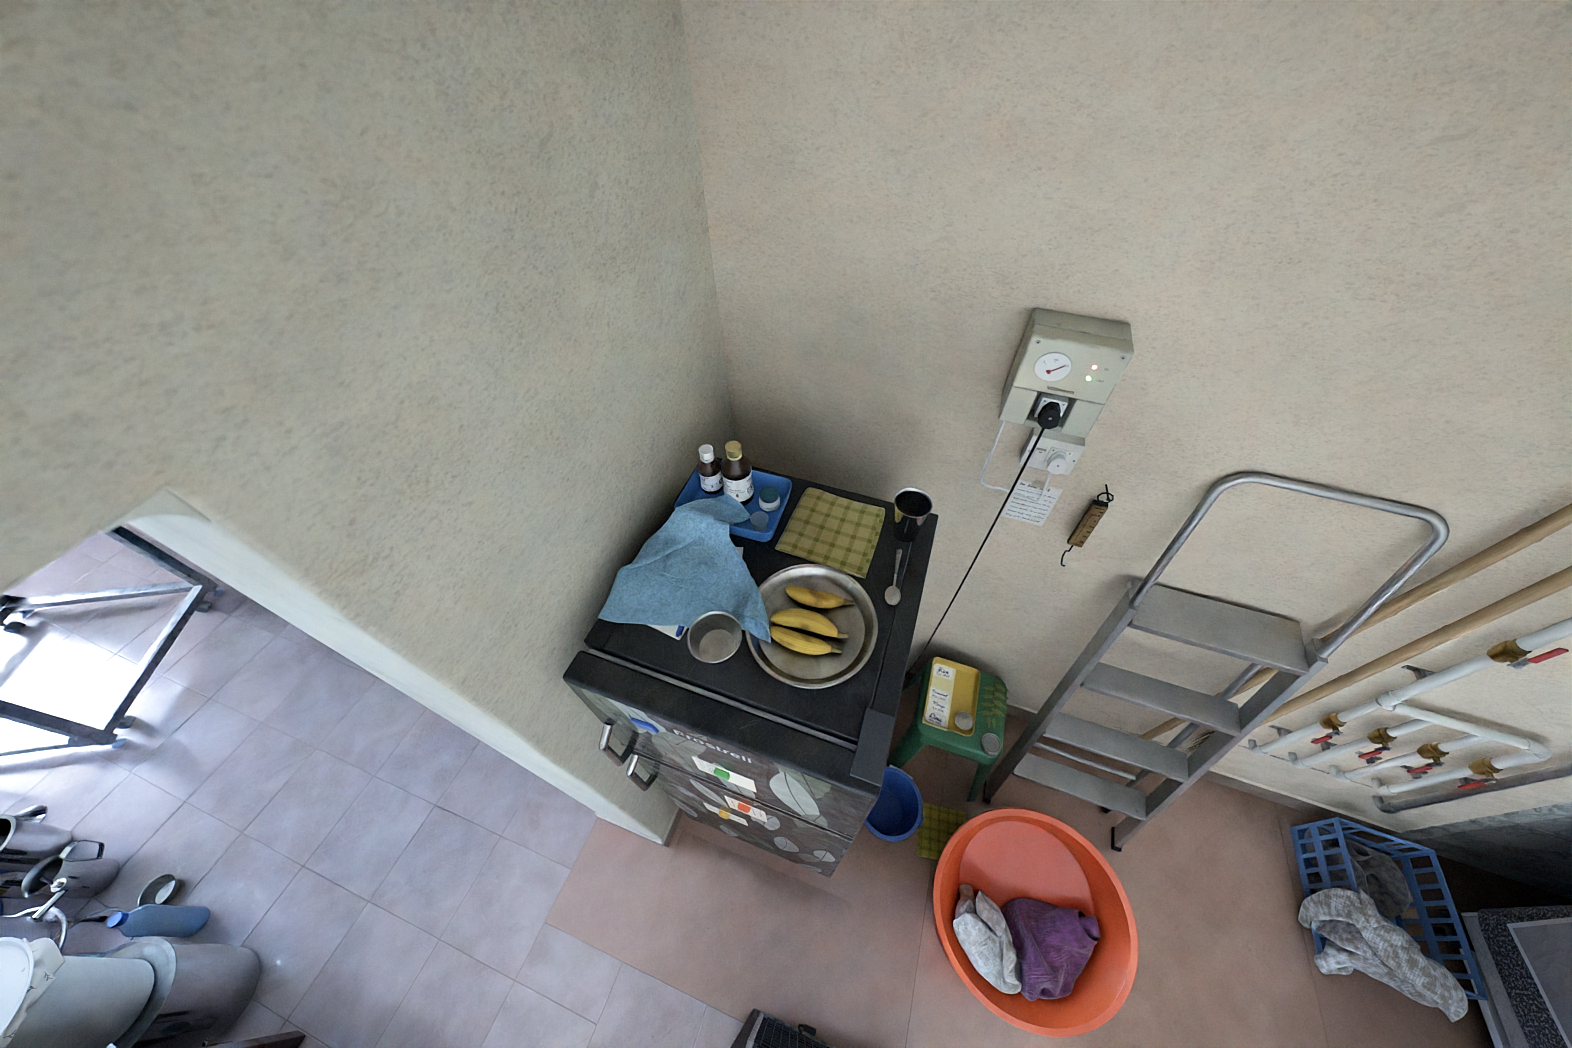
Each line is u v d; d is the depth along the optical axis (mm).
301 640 2449
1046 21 701
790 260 1072
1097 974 1483
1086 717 2053
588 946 1749
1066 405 990
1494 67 607
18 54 292
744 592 949
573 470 854
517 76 585
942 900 1583
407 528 594
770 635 883
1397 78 637
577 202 717
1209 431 1040
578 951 1740
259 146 396
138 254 352
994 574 1595
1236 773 1981
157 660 2292
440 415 598
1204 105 709
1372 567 1141
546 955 1734
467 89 535
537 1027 1625
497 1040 1606
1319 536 1129
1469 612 1142
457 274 575
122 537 2211
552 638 916
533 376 719
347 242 467
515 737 898
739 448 989
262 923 1784
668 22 803
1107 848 1931
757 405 1406
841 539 1033
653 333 981
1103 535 1333
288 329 441
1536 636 1081
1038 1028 1425
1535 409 834
